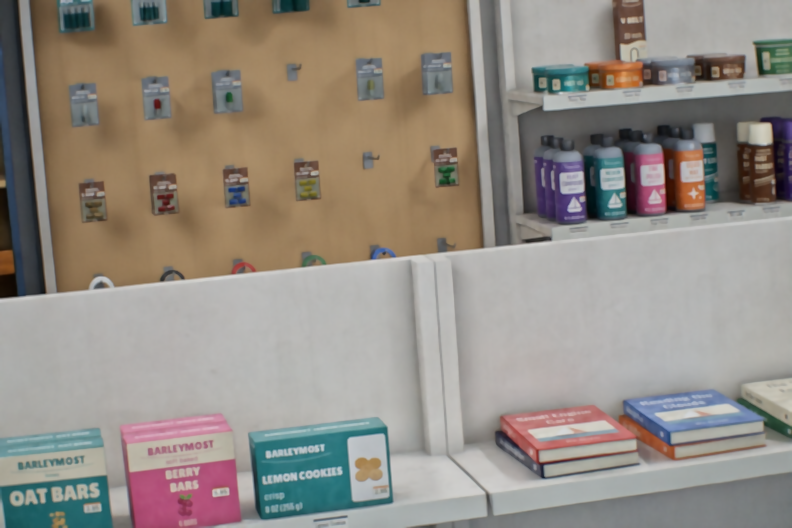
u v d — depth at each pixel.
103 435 2.682
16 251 4.229
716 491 2.915
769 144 4.476
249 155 4.533
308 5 4.425
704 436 2.629
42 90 4.397
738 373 2.894
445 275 2.714
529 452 2.616
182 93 4.474
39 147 4.389
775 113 4.829
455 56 4.613
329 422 2.540
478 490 2.546
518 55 4.650
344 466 2.491
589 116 4.715
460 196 4.667
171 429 2.478
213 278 2.693
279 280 2.709
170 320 2.681
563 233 4.371
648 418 2.704
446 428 2.749
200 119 4.493
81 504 2.417
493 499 2.529
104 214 4.372
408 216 4.644
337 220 4.605
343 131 4.576
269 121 4.532
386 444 2.500
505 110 4.635
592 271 2.815
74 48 4.400
